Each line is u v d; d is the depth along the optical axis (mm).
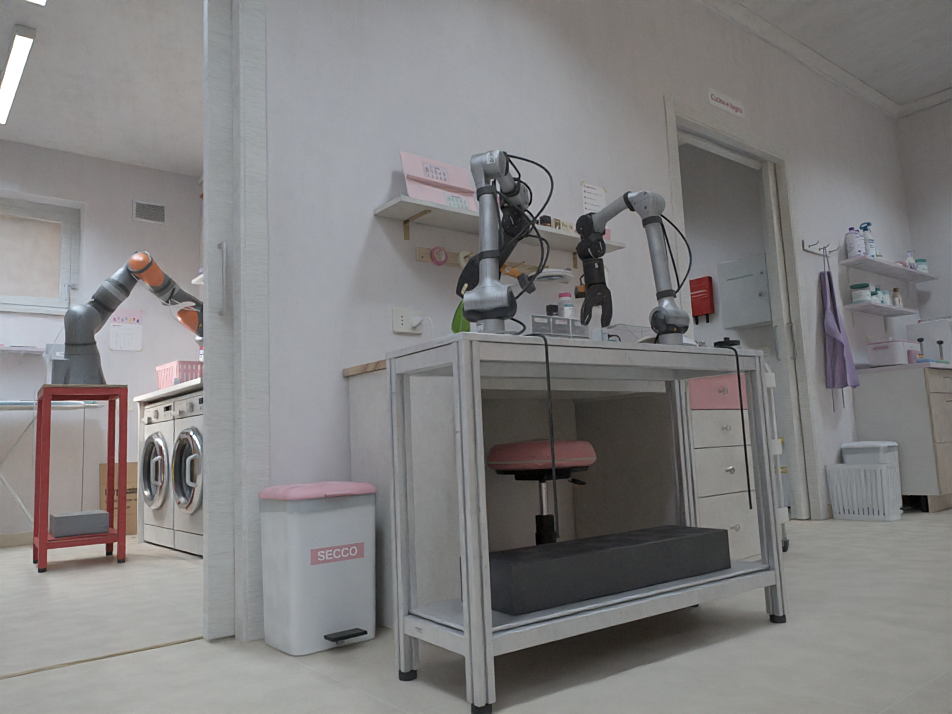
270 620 1906
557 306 2767
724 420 2558
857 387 4289
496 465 2225
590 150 3174
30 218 5082
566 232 2754
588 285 2281
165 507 4135
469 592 1374
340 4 2437
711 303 5200
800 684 1440
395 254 2450
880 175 5210
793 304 4214
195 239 5613
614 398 2656
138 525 4456
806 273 4304
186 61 4025
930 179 5329
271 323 2138
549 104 3042
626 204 2156
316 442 2181
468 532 1383
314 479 2162
